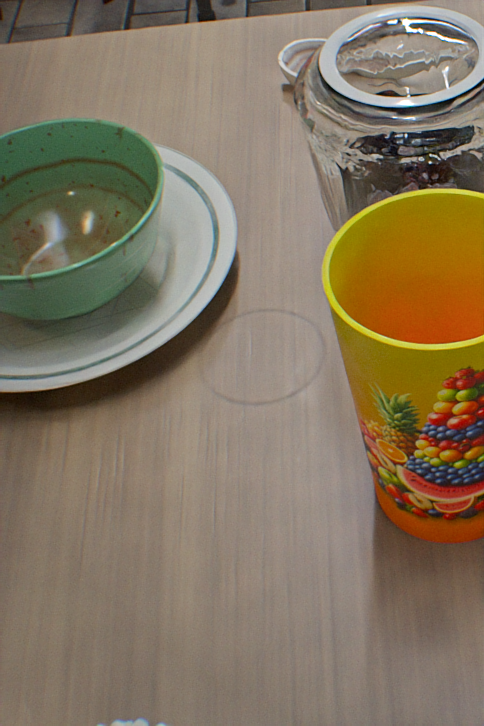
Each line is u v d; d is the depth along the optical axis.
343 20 0.791
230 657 0.470
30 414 0.560
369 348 0.427
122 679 0.463
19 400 0.567
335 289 0.455
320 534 0.511
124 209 0.629
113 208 0.632
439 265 0.495
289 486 0.530
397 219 0.476
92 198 0.635
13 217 0.624
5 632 0.477
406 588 0.492
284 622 0.481
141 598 0.489
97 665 0.467
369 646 0.473
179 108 0.728
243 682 0.462
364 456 0.541
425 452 0.460
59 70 0.761
